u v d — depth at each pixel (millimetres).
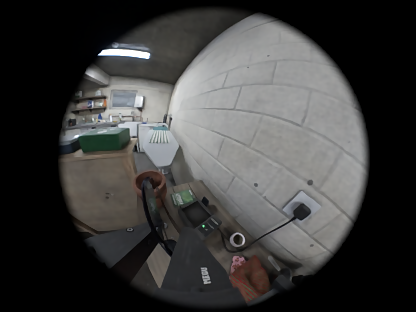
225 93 295
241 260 125
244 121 249
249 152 249
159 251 105
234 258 133
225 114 313
